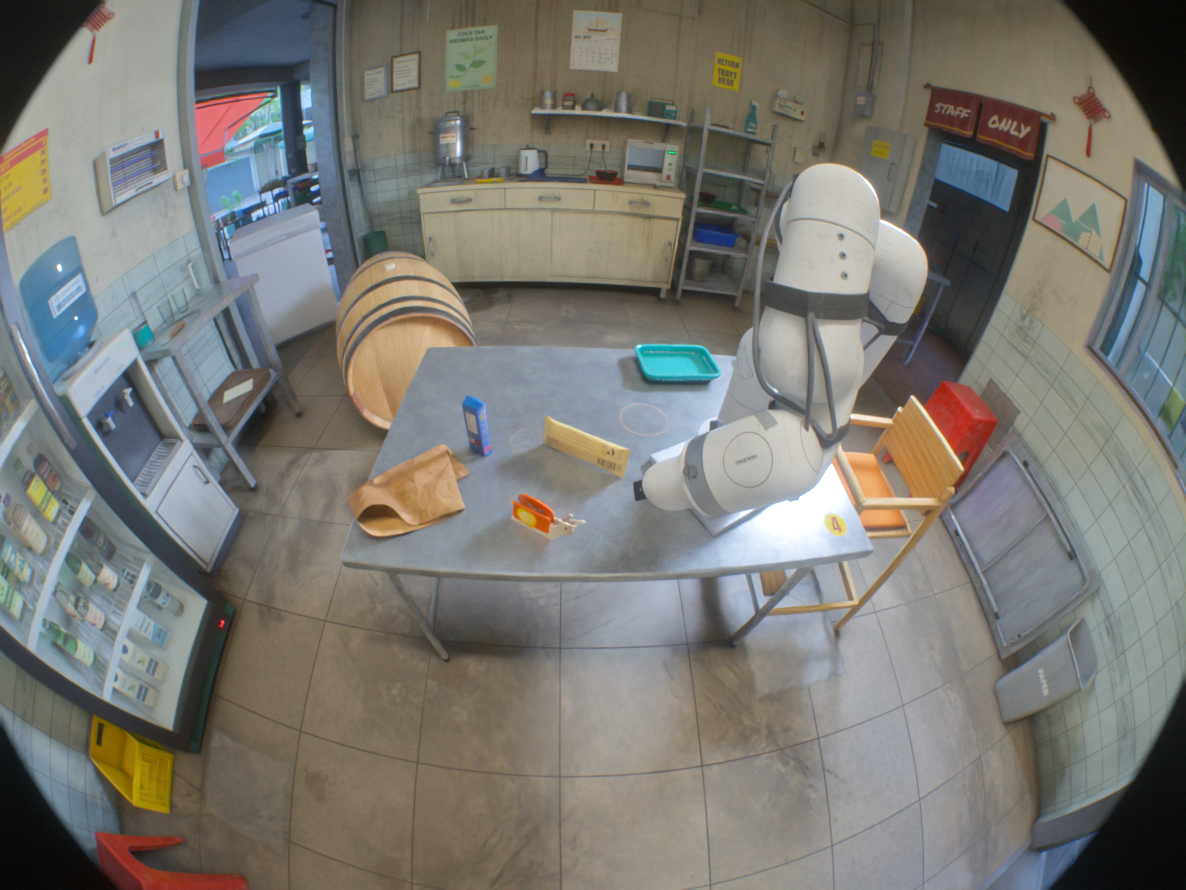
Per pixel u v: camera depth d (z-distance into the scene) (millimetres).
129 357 650
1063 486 802
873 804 641
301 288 2116
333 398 1892
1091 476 640
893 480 1673
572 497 639
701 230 2568
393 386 1509
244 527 1266
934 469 741
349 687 926
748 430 292
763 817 697
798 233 248
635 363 931
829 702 944
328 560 1234
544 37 1813
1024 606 863
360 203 2571
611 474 679
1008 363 1142
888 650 1047
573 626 1163
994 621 988
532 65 1970
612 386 860
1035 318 929
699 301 2967
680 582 1290
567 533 554
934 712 824
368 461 1595
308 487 1460
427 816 684
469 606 1185
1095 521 589
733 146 2380
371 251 2678
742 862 595
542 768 835
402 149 2333
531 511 563
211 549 1055
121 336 602
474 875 569
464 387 832
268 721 767
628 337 2451
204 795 467
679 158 2484
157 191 734
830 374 254
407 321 1368
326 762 732
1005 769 503
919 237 3481
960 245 2824
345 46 1565
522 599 1220
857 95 1698
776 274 276
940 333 3281
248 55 2322
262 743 705
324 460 1577
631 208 2368
